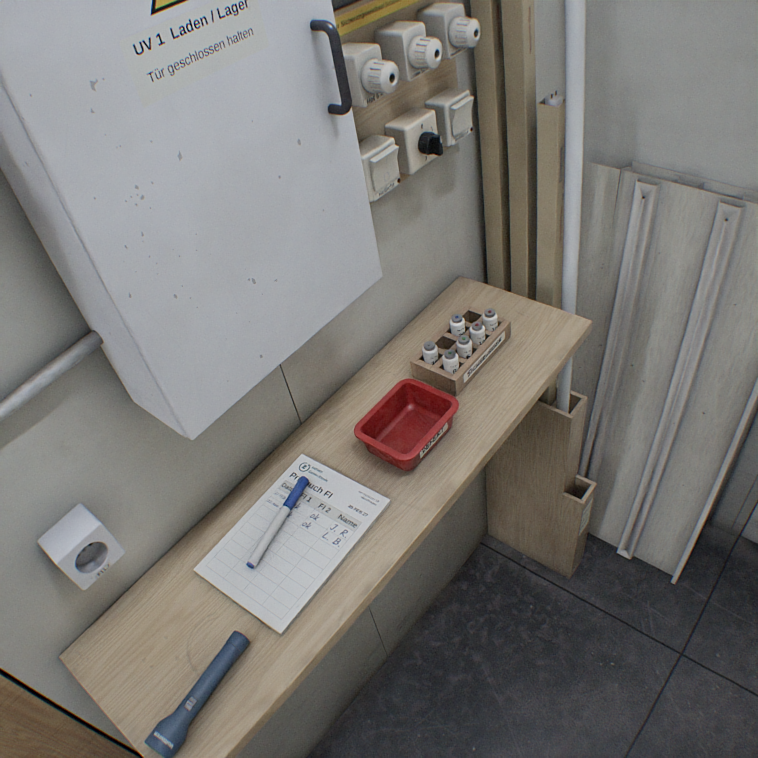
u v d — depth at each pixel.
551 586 1.630
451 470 0.812
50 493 0.625
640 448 1.455
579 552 1.592
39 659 0.690
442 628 1.602
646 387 1.359
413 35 0.693
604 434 1.484
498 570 1.689
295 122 0.552
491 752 1.369
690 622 1.491
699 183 1.095
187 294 0.538
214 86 0.473
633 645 1.481
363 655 1.434
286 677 0.656
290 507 0.792
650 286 1.230
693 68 0.969
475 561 1.720
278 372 0.832
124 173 0.447
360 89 0.666
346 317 0.898
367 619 1.367
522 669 1.492
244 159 0.526
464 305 1.034
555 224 0.968
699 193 1.066
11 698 0.676
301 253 0.626
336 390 0.947
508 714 1.423
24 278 0.521
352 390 0.940
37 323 0.547
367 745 1.425
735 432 1.261
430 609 1.644
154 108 0.443
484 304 1.028
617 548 1.670
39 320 0.547
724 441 1.290
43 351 0.562
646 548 1.602
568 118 0.835
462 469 0.810
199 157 0.491
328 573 0.729
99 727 0.816
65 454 0.623
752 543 1.601
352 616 0.702
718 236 1.062
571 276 1.023
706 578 1.561
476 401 0.886
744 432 1.396
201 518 0.823
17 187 0.469
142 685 0.671
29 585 0.644
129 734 0.633
